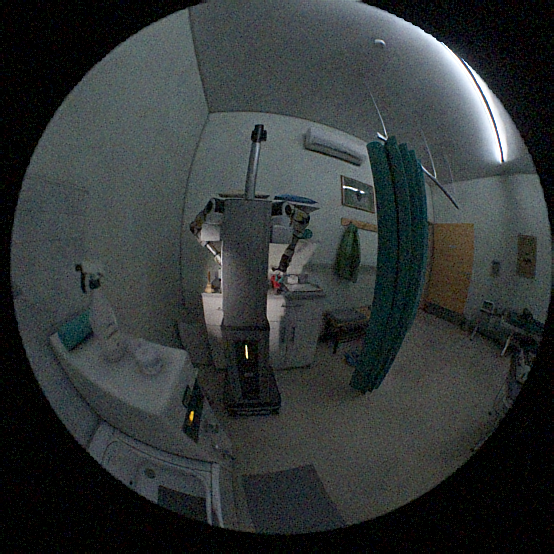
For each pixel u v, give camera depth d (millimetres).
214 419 352
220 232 645
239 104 1177
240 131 1391
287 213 817
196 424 208
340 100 1000
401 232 655
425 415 378
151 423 105
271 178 1564
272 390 853
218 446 232
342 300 1935
